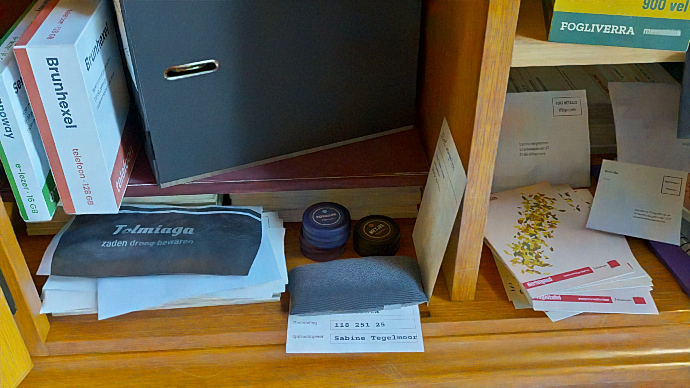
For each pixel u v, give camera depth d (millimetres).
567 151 791
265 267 631
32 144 595
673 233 682
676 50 490
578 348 648
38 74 551
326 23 645
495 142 542
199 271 613
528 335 640
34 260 696
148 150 675
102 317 587
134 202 718
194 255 617
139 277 624
